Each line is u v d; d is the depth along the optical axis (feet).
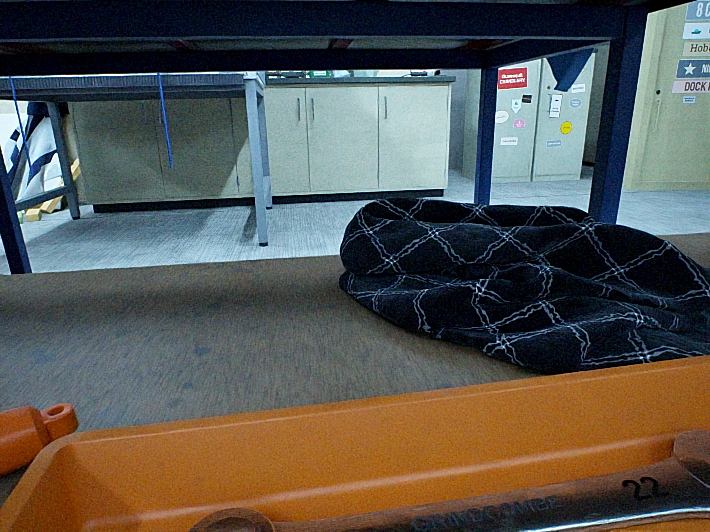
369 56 4.274
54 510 0.558
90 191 9.972
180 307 1.389
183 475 0.636
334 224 8.717
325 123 10.220
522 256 1.277
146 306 1.401
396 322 1.205
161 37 2.306
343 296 1.446
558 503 0.615
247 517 0.586
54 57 3.919
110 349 1.144
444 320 1.126
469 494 0.676
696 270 1.148
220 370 1.040
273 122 10.061
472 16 2.459
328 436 0.658
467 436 0.702
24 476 0.537
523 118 12.773
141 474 0.624
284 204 10.757
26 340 1.198
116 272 1.717
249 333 1.214
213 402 0.924
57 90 6.244
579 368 0.966
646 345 0.964
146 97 9.147
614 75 2.697
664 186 11.567
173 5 2.251
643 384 0.733
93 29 2.234
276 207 10.431
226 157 10.152
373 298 1.281
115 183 9.994
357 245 1.403
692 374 0.745
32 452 0.716
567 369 0.937
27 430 0.711
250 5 2.298
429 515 0.600
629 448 0.757
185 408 0.907
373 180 10.768
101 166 9.847
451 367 1.033
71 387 0.984
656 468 0.674
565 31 2.550
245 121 9.974
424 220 1.479
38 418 0.736
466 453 0.712
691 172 11.463
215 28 2.309
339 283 1.452
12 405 0.924
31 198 7.920
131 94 9.089
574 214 1.429
